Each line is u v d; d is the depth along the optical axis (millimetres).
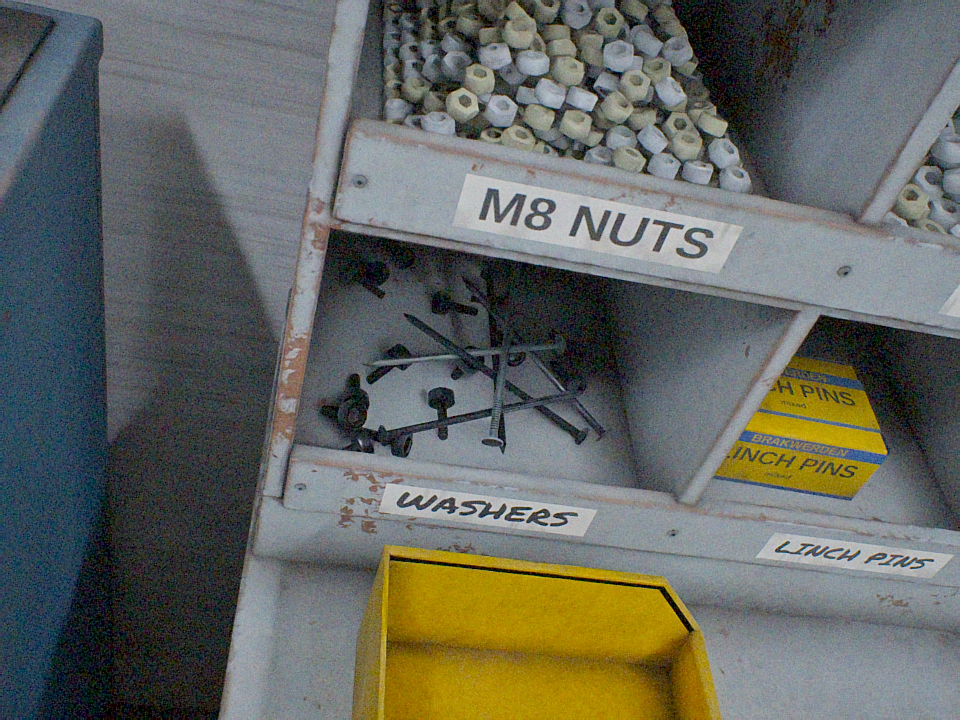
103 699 1076
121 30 649
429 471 516
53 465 647
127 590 1125
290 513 538
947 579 601
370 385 606
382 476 511
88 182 622
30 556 622
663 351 595
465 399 617
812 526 557
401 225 397
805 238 408
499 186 384
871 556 579
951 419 667
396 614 525
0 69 509
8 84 501
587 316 709
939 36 371
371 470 508
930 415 689
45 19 555
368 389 603
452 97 417
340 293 661
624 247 408
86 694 947
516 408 589
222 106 692
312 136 711
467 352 596
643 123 450
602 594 518
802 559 579
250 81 679
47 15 566
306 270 417
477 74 426
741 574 597
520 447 599
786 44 496
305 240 405
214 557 1084
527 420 618
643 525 550
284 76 677
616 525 549
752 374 478
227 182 737
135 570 1097
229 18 646
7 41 529
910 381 717
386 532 553
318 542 558
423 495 523
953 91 366
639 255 411
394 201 388
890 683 614
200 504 1016
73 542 759
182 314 829
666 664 575
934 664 634
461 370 614
